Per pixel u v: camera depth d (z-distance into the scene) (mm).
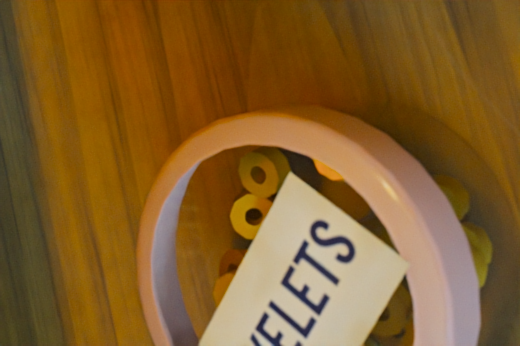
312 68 126
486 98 113
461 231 98
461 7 114
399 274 94
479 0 113
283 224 102
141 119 144
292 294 101
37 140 158
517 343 112
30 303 160
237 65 134
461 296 94
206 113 137
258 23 131
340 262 98
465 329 94
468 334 95
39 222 158
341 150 98
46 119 156
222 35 135
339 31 124
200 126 138
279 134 102
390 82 120
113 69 147
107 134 148
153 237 113
